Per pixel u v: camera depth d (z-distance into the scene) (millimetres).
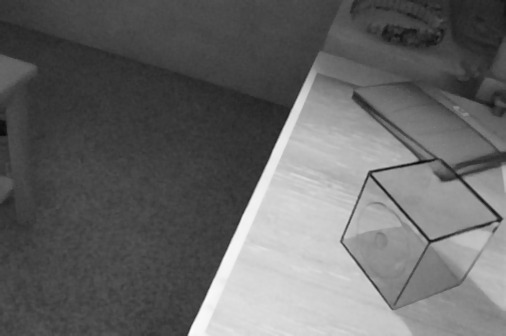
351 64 731
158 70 1747
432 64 789
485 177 584
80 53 1741
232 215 1301
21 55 1667
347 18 859
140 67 1741
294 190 503
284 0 1529
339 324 395
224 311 385
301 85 1669
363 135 598
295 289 413
